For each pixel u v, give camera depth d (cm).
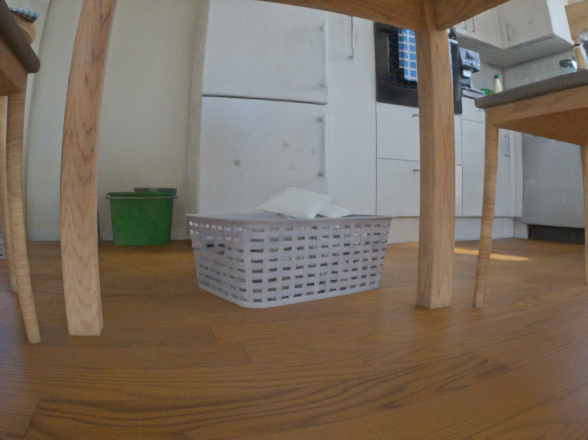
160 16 222.4
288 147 185.9
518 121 74.6
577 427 31.2
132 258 153.2
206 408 41.4
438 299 85.4
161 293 96.7
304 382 49.7
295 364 55.9
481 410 39.3
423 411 40.7
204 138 172.2
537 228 245.8
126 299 88.2
